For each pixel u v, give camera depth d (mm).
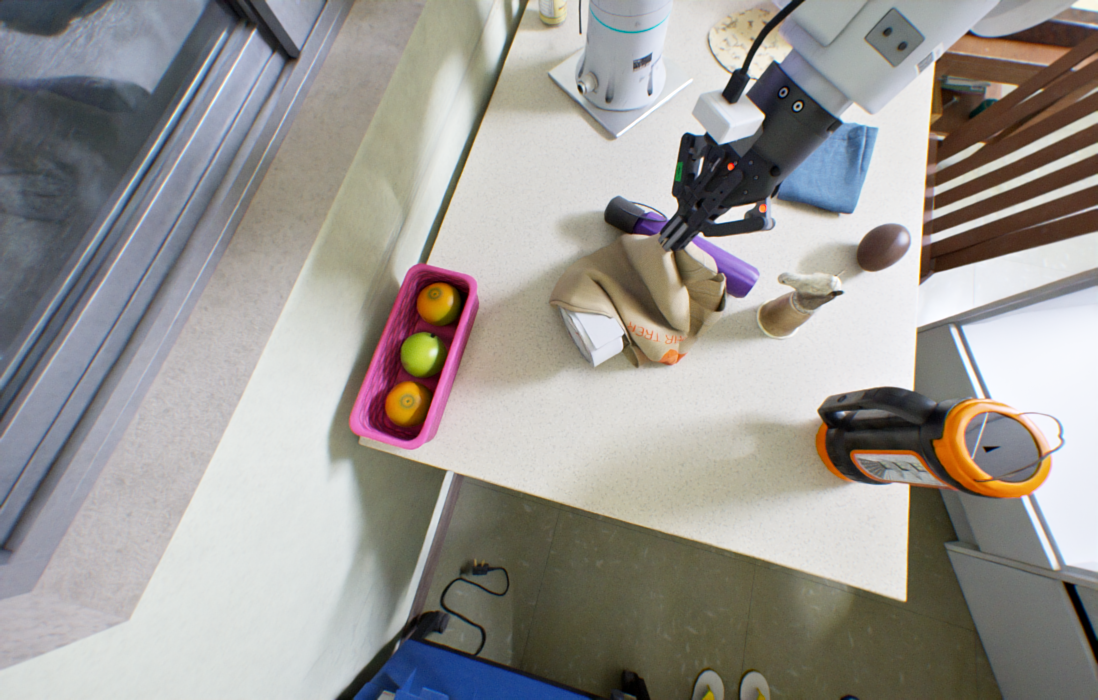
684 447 550
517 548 1203
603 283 509
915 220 635
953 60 1184
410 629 1085
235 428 373
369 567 747
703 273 466
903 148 669
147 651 349
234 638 446
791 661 1124
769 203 350
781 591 1168
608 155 671
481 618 1156
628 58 607
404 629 1063
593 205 647
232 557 411
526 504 1235
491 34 690
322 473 525
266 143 424
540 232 635
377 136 466
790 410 561
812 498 531
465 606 1164
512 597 1169
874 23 247
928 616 1152
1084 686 917
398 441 493
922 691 1107
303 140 443
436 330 590
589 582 1178
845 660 1125
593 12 576
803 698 1103
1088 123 1568
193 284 386
